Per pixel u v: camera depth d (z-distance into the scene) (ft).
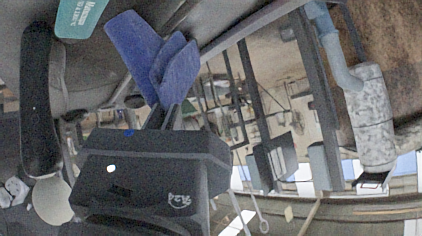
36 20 0.348
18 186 0.886
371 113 3.830
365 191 19.494
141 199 0.279
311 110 22.262
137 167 0.333
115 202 0.254
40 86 0.356
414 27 3.753
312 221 20.575
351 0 4.565
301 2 0.856
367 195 19.452
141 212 0.247
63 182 0.379
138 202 0.270
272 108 26.540
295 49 10.122
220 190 0.454
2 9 0.202
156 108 0.570
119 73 1.101
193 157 0.376
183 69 0.703
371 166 3.907
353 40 4.545
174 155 0.369
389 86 4.332
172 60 0.639
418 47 3.763
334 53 3.251
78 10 0.325
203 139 0.414
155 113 0.543
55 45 0.502
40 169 0.310
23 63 0.306
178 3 0.647
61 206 0.325
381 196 18.277
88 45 0.662
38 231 1.913
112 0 0.487
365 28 4.495
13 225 1.471
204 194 0.334
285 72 16.297
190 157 0.375
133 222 0.239
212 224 27.118
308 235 18.633
